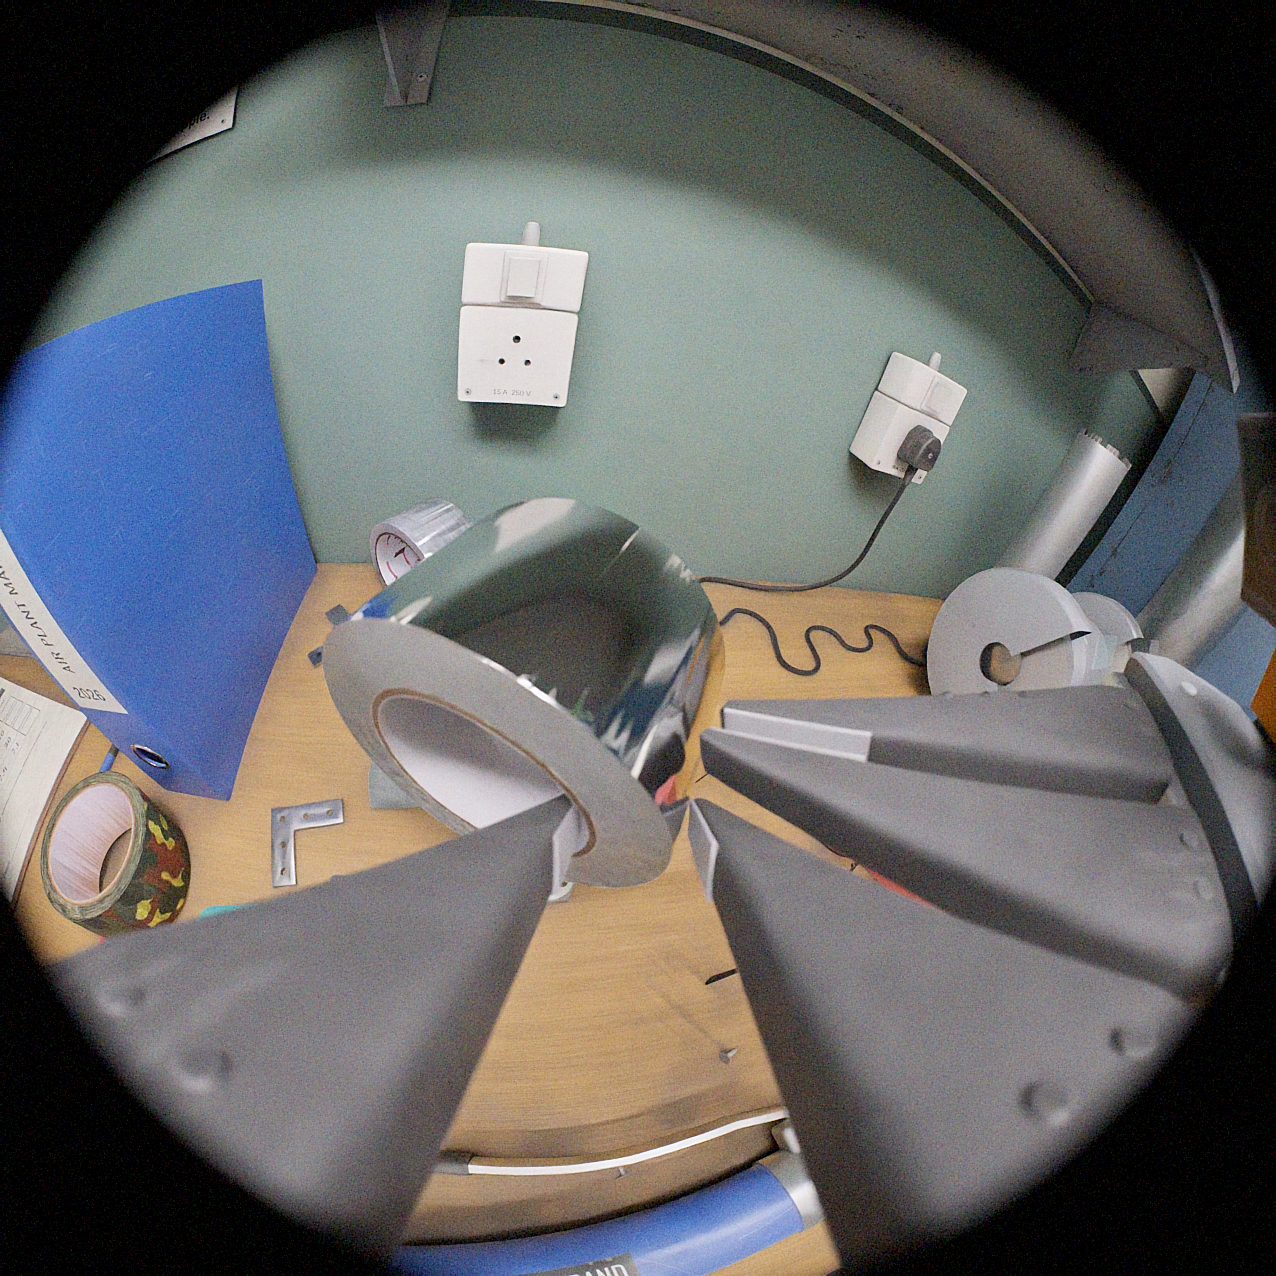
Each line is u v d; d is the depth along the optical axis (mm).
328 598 389
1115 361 272
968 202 214
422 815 270
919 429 367
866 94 147
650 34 118
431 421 352
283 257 199
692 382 369
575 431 390
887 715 97
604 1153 130
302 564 375
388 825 258
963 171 188
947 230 244
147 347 109
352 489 381
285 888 203
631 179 223
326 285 232
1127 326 234
